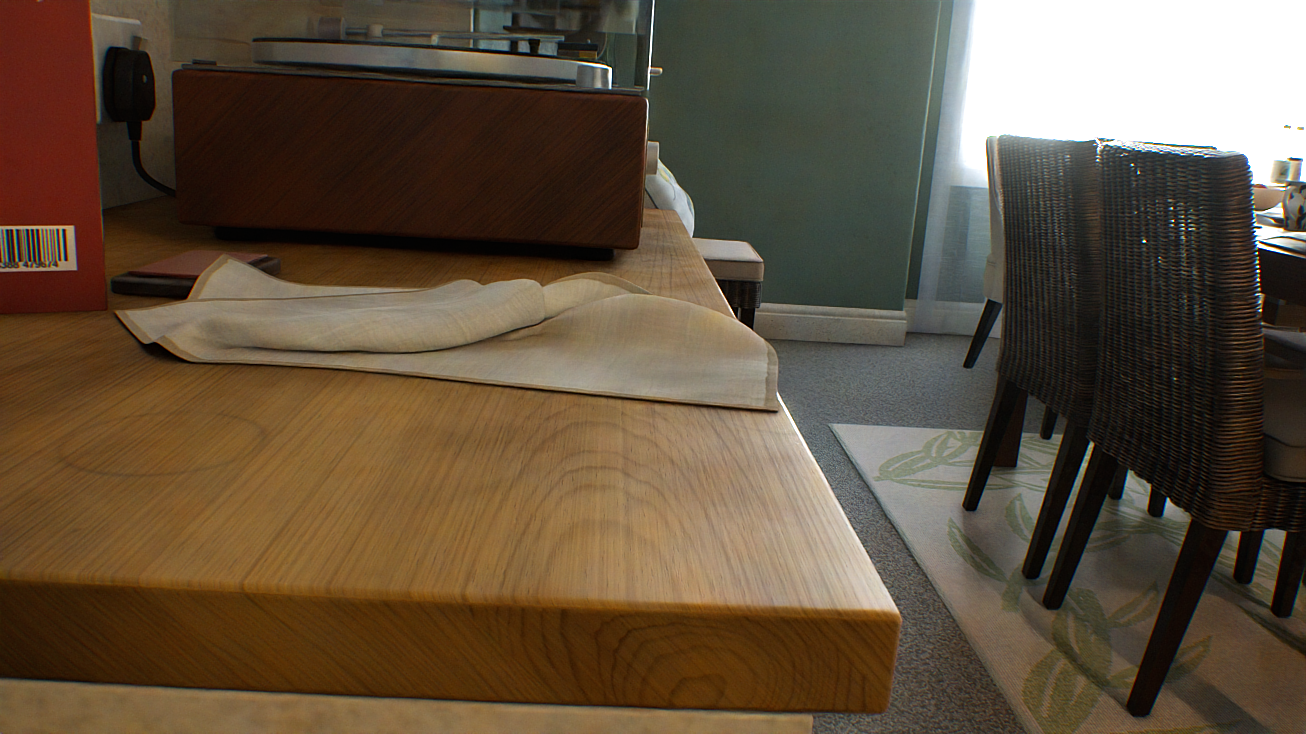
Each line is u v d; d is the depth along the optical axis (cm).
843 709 26.0
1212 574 218.6
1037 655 180.6
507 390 42.2
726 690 25.7
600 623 25.1
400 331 45.8
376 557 26.6
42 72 47.4
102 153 86.9
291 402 38.8
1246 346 145.7
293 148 72.1
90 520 27.5
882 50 393.7
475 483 32.1
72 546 25.9
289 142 72.0
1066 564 195.1
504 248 80.2
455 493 31.2
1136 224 166.1
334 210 73.4
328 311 53.4
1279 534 243.4
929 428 310.9
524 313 48.4
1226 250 143.0
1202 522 152.9
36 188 48.5
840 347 411.8
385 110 71.7
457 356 46.6
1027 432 314.3
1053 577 197.6
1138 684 162.7
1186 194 149.3
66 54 47.7
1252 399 148.2
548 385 43.0
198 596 24.5
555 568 26.7
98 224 50.1
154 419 35.8
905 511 243.6
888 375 372.4
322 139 72.1
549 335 50.5
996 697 167.2
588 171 73.4
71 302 50.4
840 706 25.9
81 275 50.4
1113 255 175.9
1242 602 205.9
